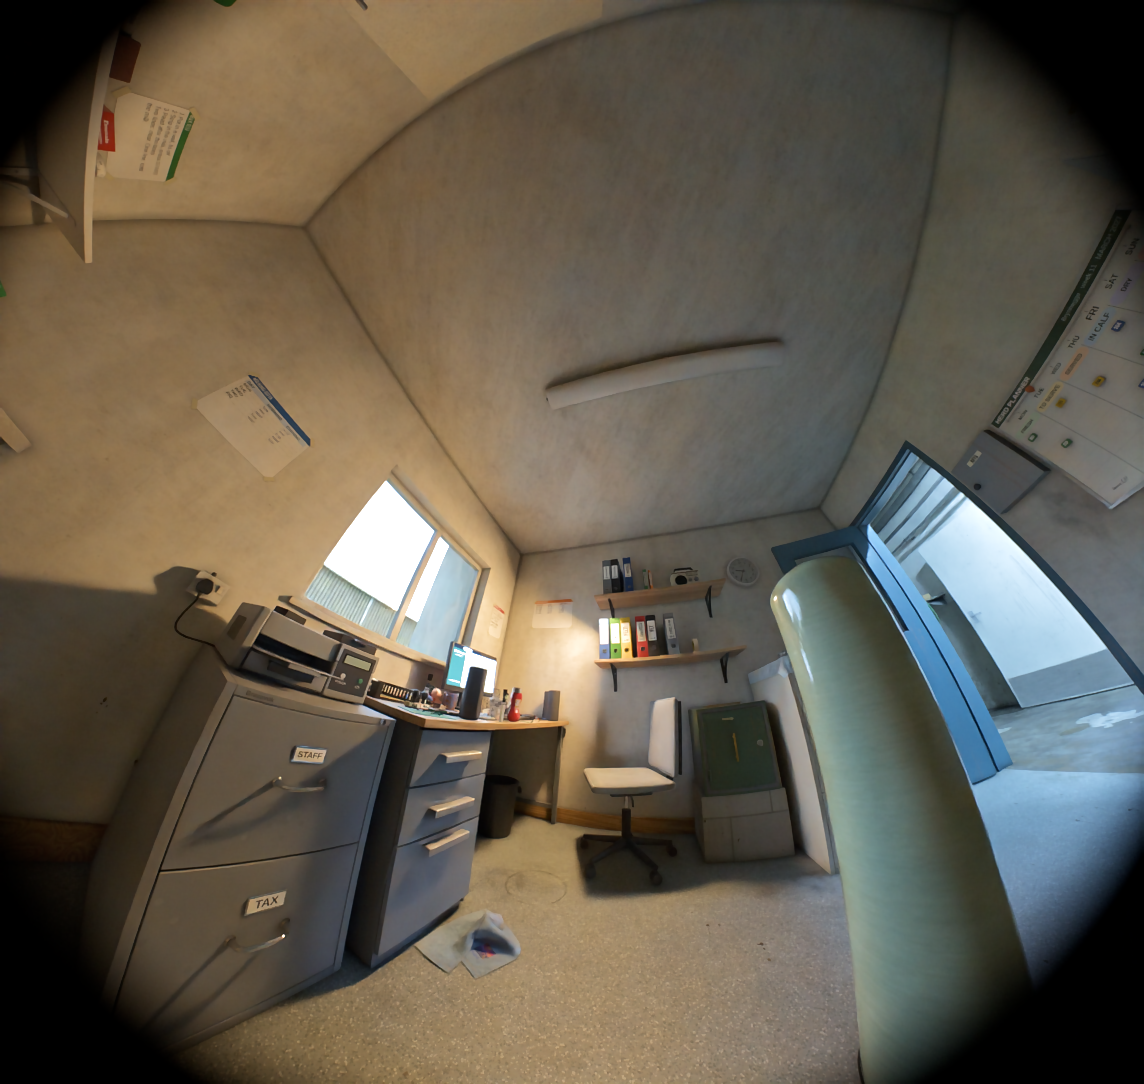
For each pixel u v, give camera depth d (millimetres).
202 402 444
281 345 704
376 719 508
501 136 499
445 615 2717
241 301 496
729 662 1538
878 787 157
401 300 1061
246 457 615
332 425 999
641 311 1105
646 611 2052
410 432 1553
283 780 253
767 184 515
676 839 859
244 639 354
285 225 552
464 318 1172
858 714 237
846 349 972
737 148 436
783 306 921
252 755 226
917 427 839
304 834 230
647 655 1557
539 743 1565
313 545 872
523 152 557
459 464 2015
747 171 499
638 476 1995
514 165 600
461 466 2031
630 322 1158
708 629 1761
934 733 141
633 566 2402
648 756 1218
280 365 716
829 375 1125
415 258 898
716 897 403
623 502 2231
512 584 2662
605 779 936
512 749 1574
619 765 1321
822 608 370
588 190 683
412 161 536
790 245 686
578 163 593
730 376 1298
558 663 1982
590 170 613
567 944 286
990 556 890
